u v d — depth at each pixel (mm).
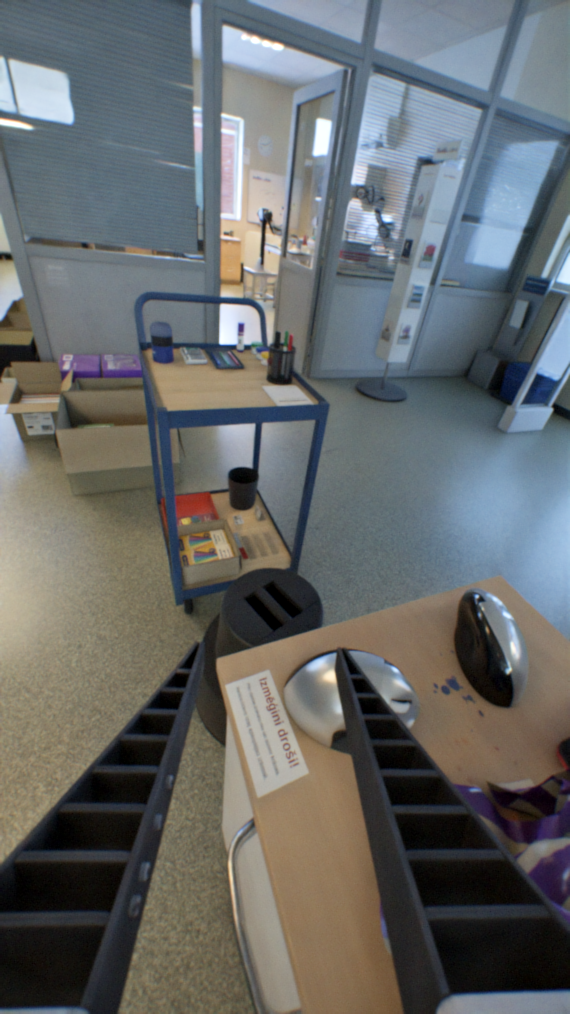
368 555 1750
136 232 2502
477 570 1764
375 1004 249
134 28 2005
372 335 3584
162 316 2821
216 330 3012
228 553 1333
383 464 2449
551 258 3578
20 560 1473
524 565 1836
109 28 1973
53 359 2721
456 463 2592
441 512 2102
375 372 3837
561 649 494
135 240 2530
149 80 2130
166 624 1334
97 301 2615
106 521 1705
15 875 82
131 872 80
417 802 112
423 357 3967
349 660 164
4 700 1078
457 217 3205
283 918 274
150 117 2215
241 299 1300
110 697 1120
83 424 2032
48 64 1966
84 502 1787
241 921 320
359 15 3899
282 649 443
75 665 1181
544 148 3186
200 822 921
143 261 2571
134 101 2157
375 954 266
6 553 1491
